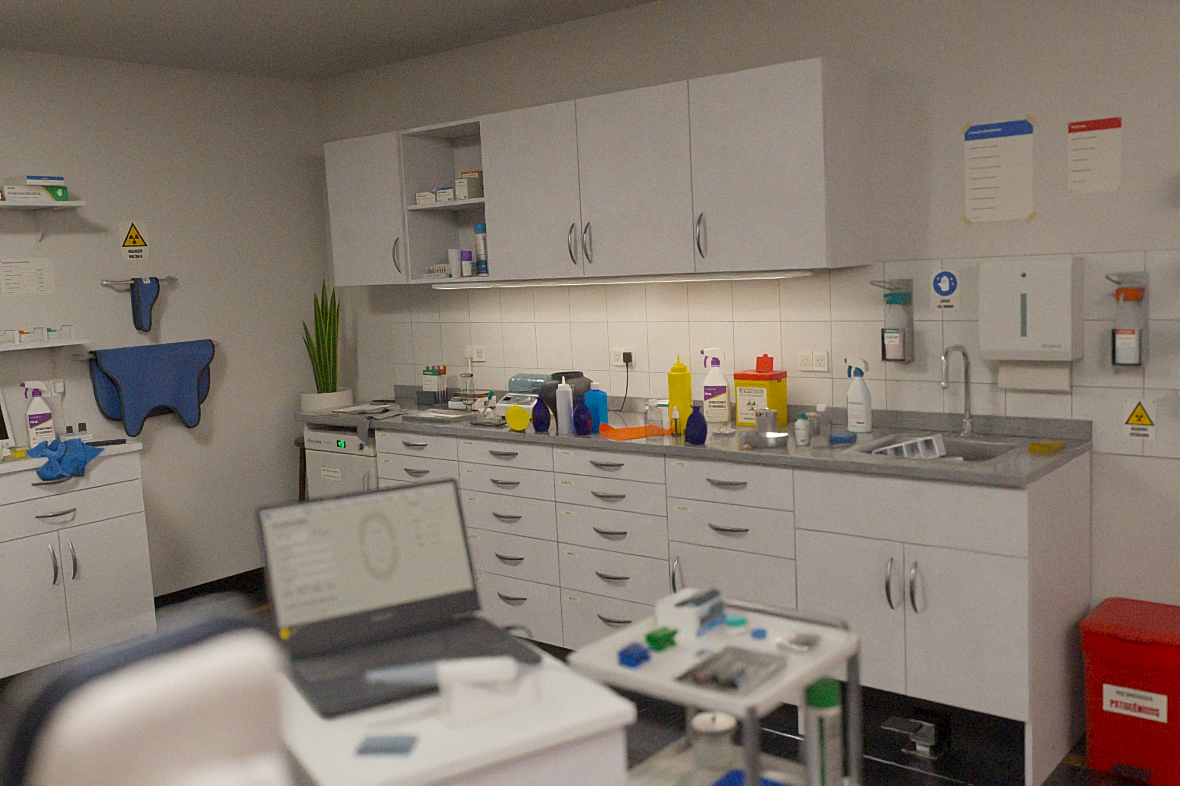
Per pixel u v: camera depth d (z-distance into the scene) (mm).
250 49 4627
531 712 1763
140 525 4420
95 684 696
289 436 5460
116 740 691
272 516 2056
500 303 4836
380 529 2142
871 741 3382
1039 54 3280
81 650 708
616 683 1934
